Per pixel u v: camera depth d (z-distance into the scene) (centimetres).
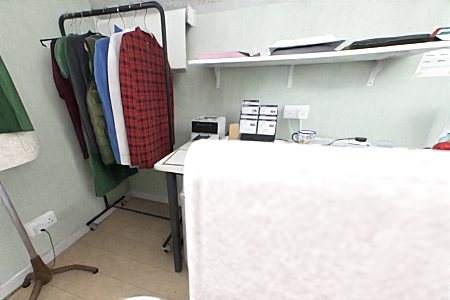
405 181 28.4
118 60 90.5
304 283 38.7
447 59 95.0
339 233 32.8
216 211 36.9
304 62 105.3
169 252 132.9
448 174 28.0
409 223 29.6
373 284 35.1
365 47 83.6
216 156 35.0
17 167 104.5
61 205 130.2
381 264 33.3
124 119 93.3
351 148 34.2
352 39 102.2
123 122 97.0
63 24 112.7
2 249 103.6
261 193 33.2
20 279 112.1
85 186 146.7
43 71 110.9
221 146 36.3
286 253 36.9
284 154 33.2
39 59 108.6
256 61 99.9
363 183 29.3
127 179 194.2
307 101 119.1
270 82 121.7
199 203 37.3
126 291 107.3
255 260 39.3
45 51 110.9
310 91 116.6
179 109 149.2
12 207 82.2
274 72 118.9
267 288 41.6
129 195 198.0
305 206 32.3
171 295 105.1
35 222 113.5
